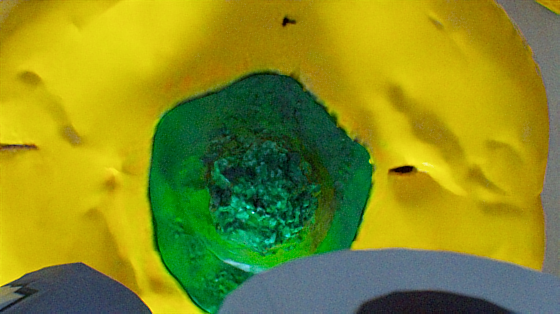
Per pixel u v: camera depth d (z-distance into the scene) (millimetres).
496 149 192
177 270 182
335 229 185
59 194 180
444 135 190
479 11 193
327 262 61
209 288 183
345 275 60
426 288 59
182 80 183
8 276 179
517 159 192
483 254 191
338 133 186
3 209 178
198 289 183
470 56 190
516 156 192
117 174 182
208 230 178
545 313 57
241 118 183
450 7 190
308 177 175
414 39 189
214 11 184
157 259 182
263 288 58
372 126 189
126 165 182
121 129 182
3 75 177
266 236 172
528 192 193
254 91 184
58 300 120
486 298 58
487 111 191
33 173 179
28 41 177
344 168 186
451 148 191
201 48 184
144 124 182
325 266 61
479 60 191
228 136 180
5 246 179
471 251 191
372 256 63
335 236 186
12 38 177
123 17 179
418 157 190
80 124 181
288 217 173
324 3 186
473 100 191
